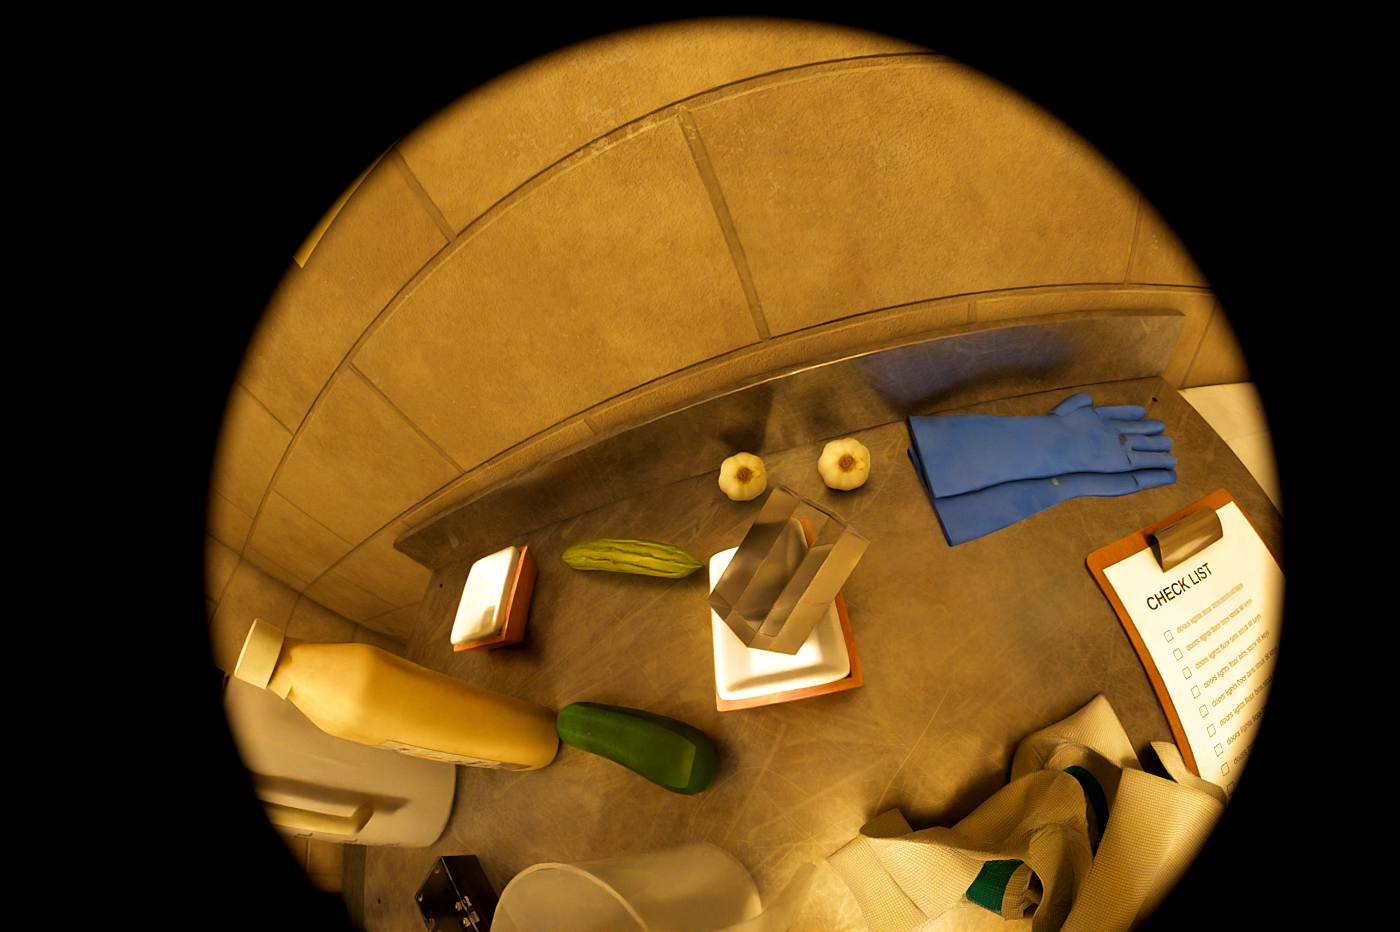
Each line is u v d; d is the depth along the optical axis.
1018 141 0.133
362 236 0.146
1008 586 0.236
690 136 0.156
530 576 0.396
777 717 0.246
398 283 0.192
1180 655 0.154
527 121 0.125
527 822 0.253
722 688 0.221
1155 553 0.194
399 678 0.169
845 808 0.200
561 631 0.355
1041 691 0.193
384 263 0.173
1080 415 0.269
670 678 0.288
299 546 0.454
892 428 0.354
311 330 0.188
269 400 0.221
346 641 0.723
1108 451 0.239
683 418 0.342
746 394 0.324
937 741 0.203
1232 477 0.183
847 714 0.232
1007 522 0.258
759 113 0.144
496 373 0.291
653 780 0.206
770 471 0.376
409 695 0.171
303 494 0.355
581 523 0.439
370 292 0.188
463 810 0.275
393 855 0.262
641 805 0.238
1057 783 0.125
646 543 0.329
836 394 0.328
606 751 0.231
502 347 0.270
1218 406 0.249
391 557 0.520
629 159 0.165
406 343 0.240
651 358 0.304
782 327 0.288
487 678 0.356
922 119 0.138
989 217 0.192
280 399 0.227
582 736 0.240
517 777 0.280
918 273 0.242
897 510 0.302
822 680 0.204
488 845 0.248
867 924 0.148
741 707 0.222
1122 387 0.281
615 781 0.254
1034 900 0.118
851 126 0.150
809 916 0.169
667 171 0.176
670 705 0.276
